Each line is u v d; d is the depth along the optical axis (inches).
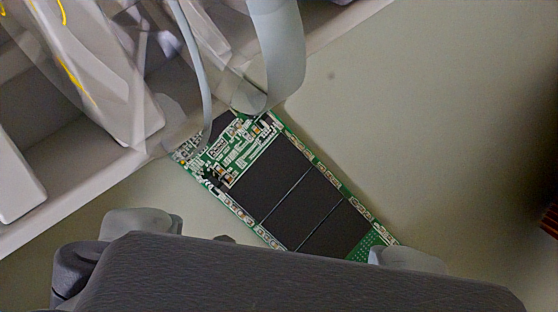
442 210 10.14
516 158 10.37
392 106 9.44
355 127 9.33
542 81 10.18
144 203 8.59
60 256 6.03
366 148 9.46
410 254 6.88
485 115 9.99
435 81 9.57
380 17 9.06
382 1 7.58
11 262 8.22
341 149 9.34
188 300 2.57
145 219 6.76
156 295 2.57
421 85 9.51
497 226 10.56
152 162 8.50
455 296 2.86
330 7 7.63
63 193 6.97
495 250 10.66
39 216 6.91
